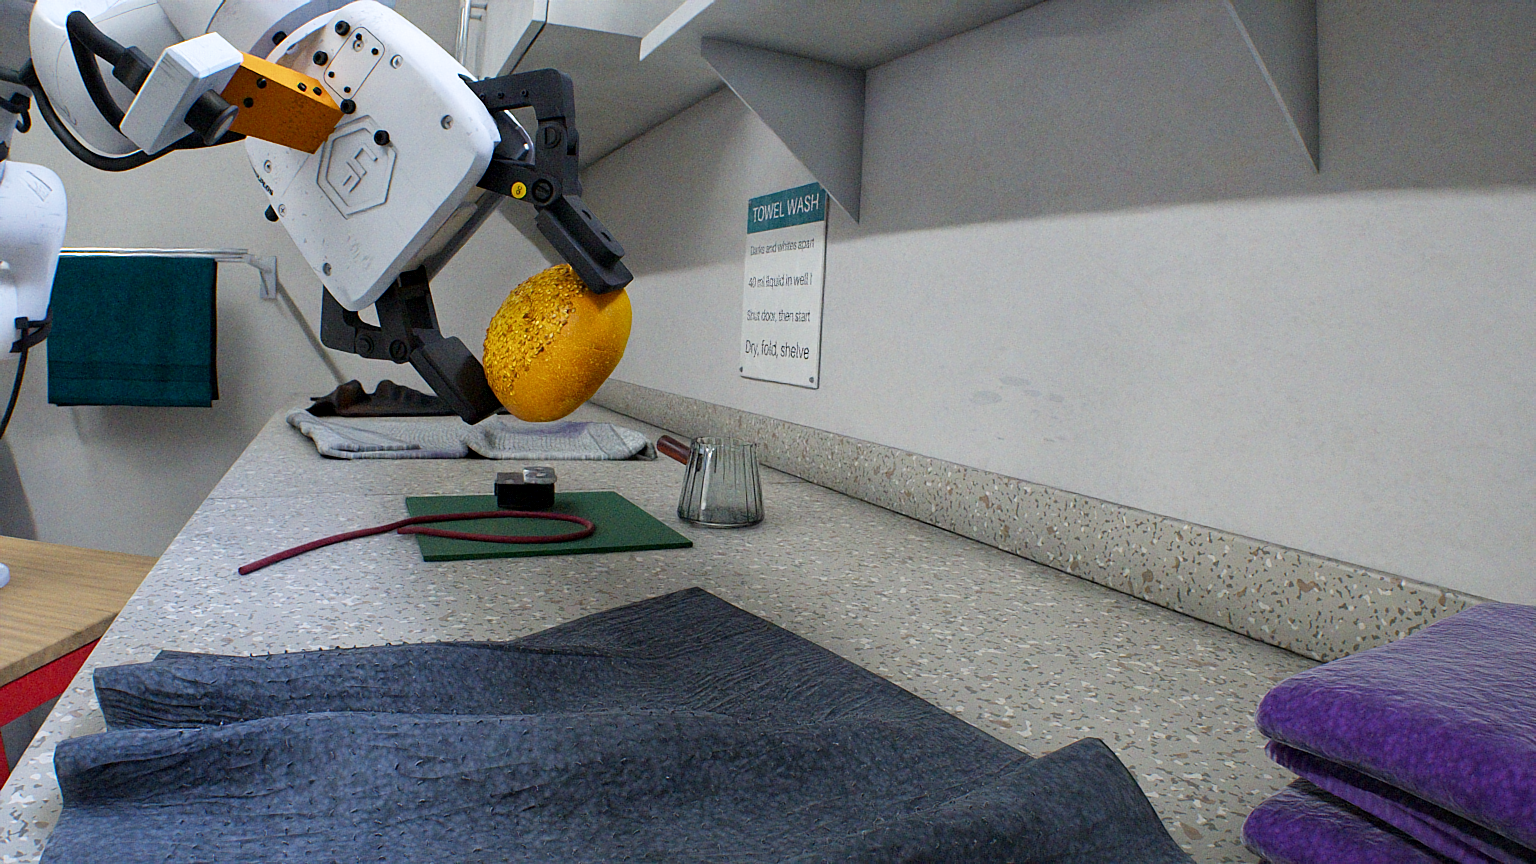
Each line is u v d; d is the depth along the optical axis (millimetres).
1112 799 260
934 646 467
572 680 365
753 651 432
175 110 234
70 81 323
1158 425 569
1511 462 353
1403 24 387
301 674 303
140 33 334
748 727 298
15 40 484
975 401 747
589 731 276
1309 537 464
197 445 1656
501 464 982
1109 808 256
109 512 1579
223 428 1678
